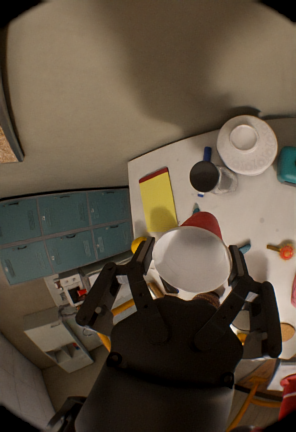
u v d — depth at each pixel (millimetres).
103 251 1580
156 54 77
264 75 69
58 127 198
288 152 120
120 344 51
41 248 1053
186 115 224
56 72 71
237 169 187
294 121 122
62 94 114
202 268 146
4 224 767
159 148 413
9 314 852
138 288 79
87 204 1409
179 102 180
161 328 54
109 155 457
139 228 568
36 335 891
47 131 197
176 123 261
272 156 137
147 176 470
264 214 224
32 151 255
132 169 538
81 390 739
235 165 186
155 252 133
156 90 148
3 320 743
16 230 862
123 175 928
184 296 435
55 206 1153
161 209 447
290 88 64
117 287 104
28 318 1020
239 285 74
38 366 836
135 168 522
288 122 133
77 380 929
